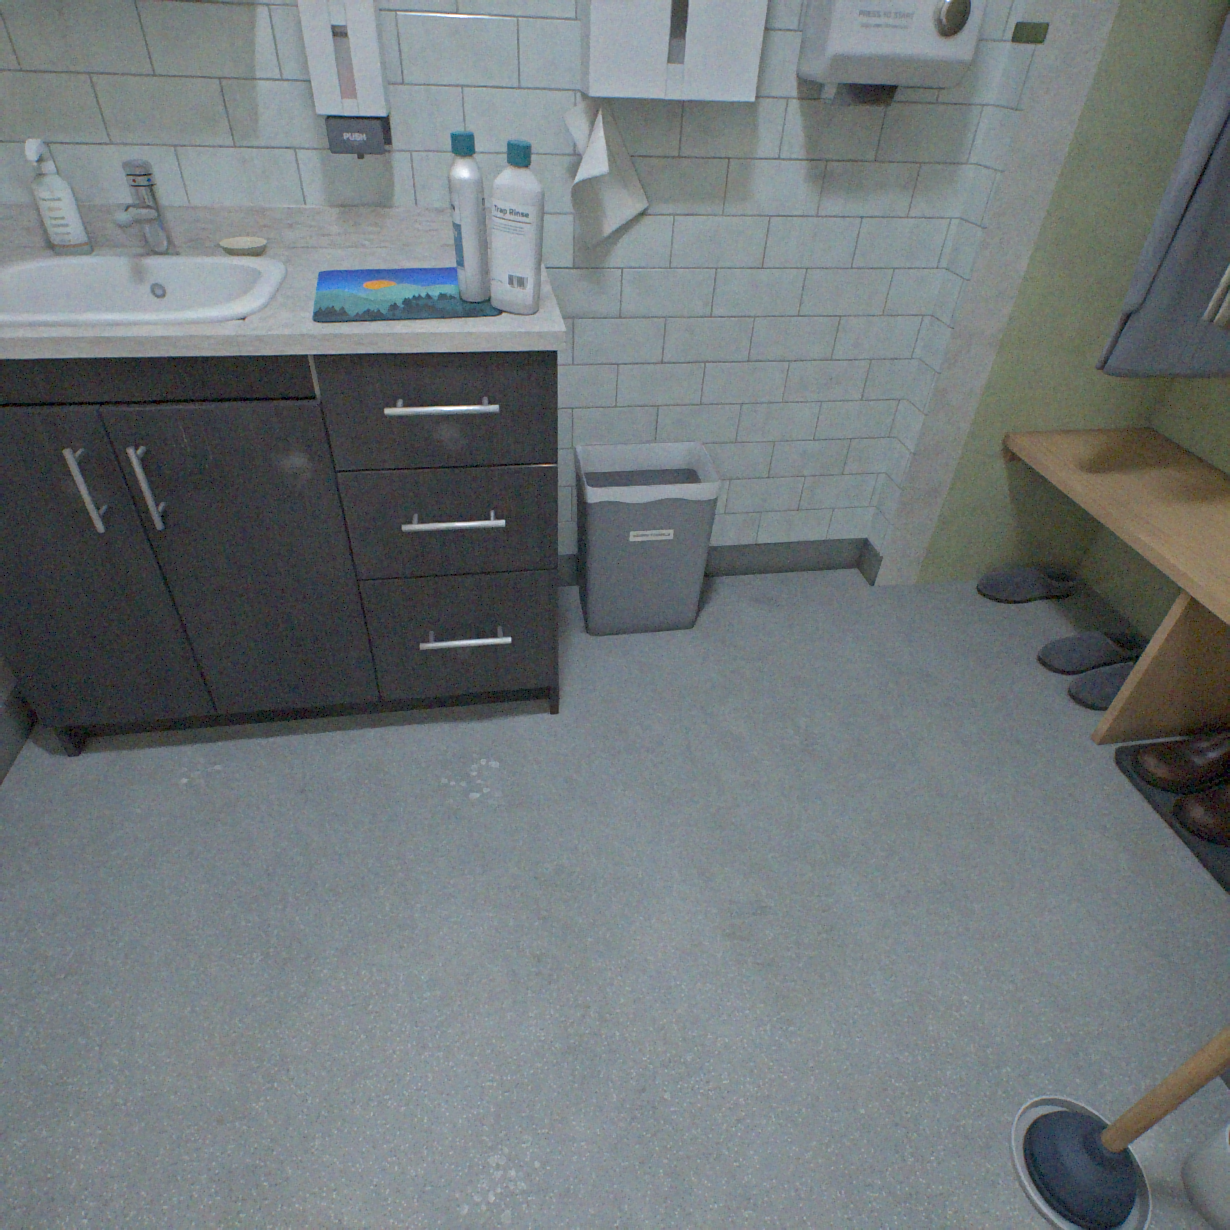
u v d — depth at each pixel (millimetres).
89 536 1223
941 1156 1047
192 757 1537
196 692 1451
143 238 1389
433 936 1264
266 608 1360
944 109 1483
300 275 1298
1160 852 1452
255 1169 1004
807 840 1441
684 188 1496
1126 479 1682
